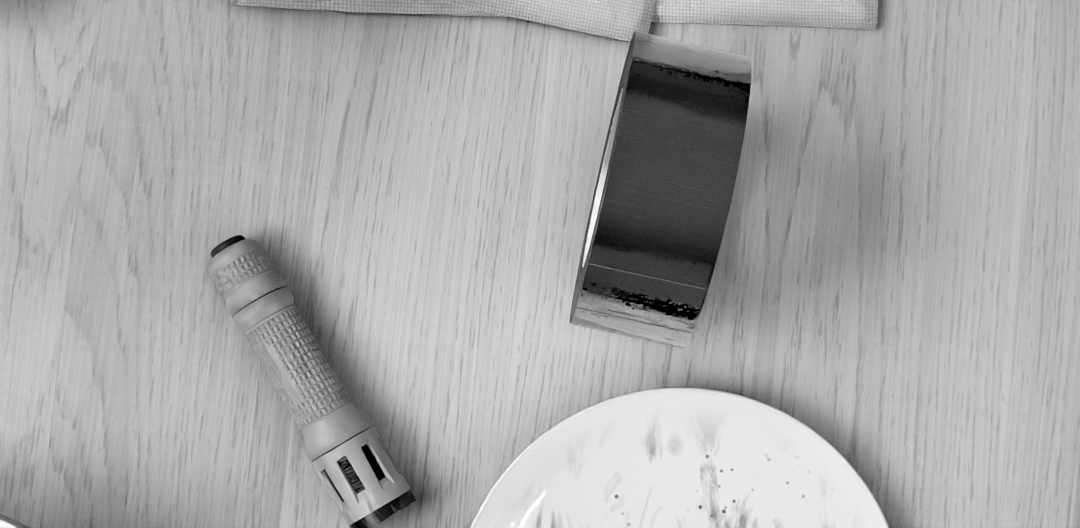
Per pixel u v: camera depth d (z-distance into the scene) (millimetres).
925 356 759
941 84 767
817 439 736
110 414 758
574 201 763
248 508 755
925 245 762
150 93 767
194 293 761
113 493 755
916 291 761
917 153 765
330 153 765
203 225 763
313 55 768
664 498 749
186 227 763
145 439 757
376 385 758
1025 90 766
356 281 761
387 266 762
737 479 747
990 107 766
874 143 765
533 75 767
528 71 767
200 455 756
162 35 769
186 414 758
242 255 737
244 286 735
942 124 765
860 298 760
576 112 766
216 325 760
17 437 757
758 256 762
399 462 756
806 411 757
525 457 737
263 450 756
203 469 756
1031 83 767
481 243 762
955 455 756
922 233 762
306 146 765
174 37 769
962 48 768
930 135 765
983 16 769
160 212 763
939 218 763
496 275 761
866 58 767
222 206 764
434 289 761
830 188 764
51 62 768
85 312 761
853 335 759
